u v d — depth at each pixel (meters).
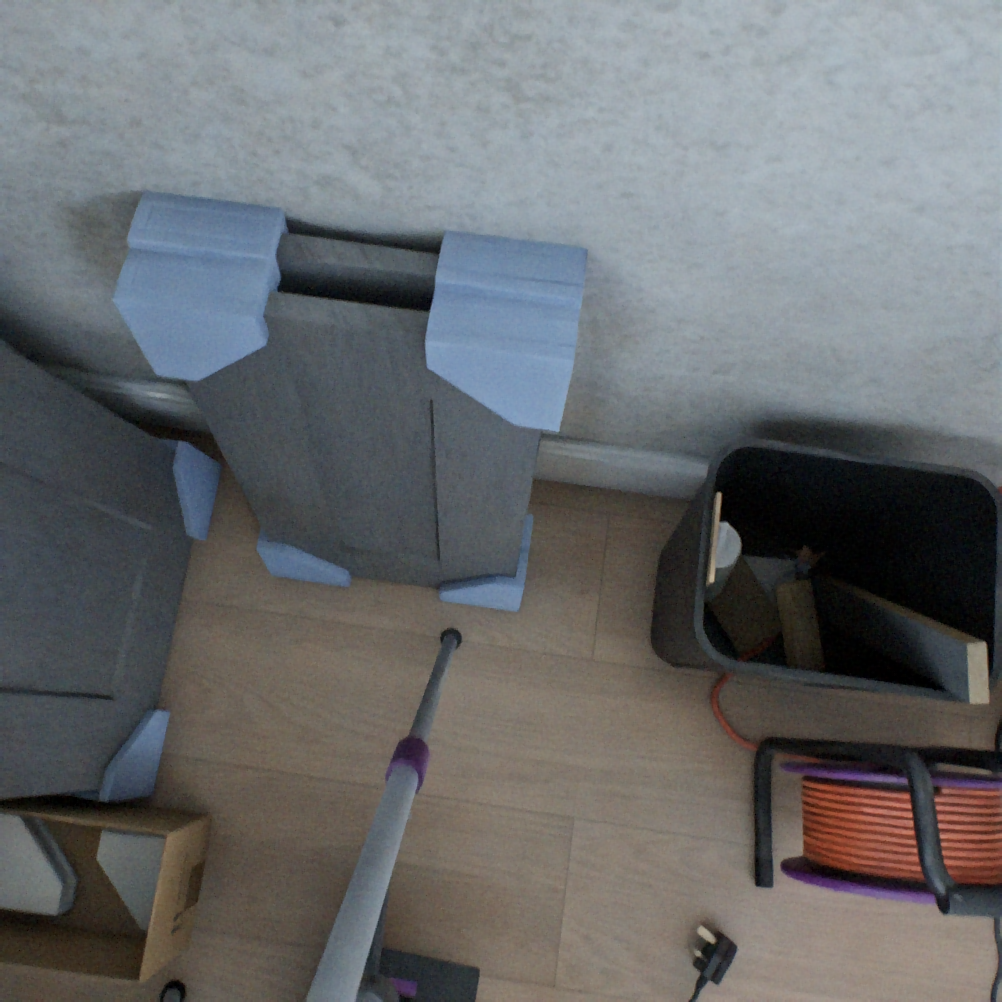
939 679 0.808
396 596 1.176
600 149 0.531
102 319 0.920
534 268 0.634
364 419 0.779
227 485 1.209
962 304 0.642
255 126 0.559
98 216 0.705
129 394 1.107
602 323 0.758
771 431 0.951
